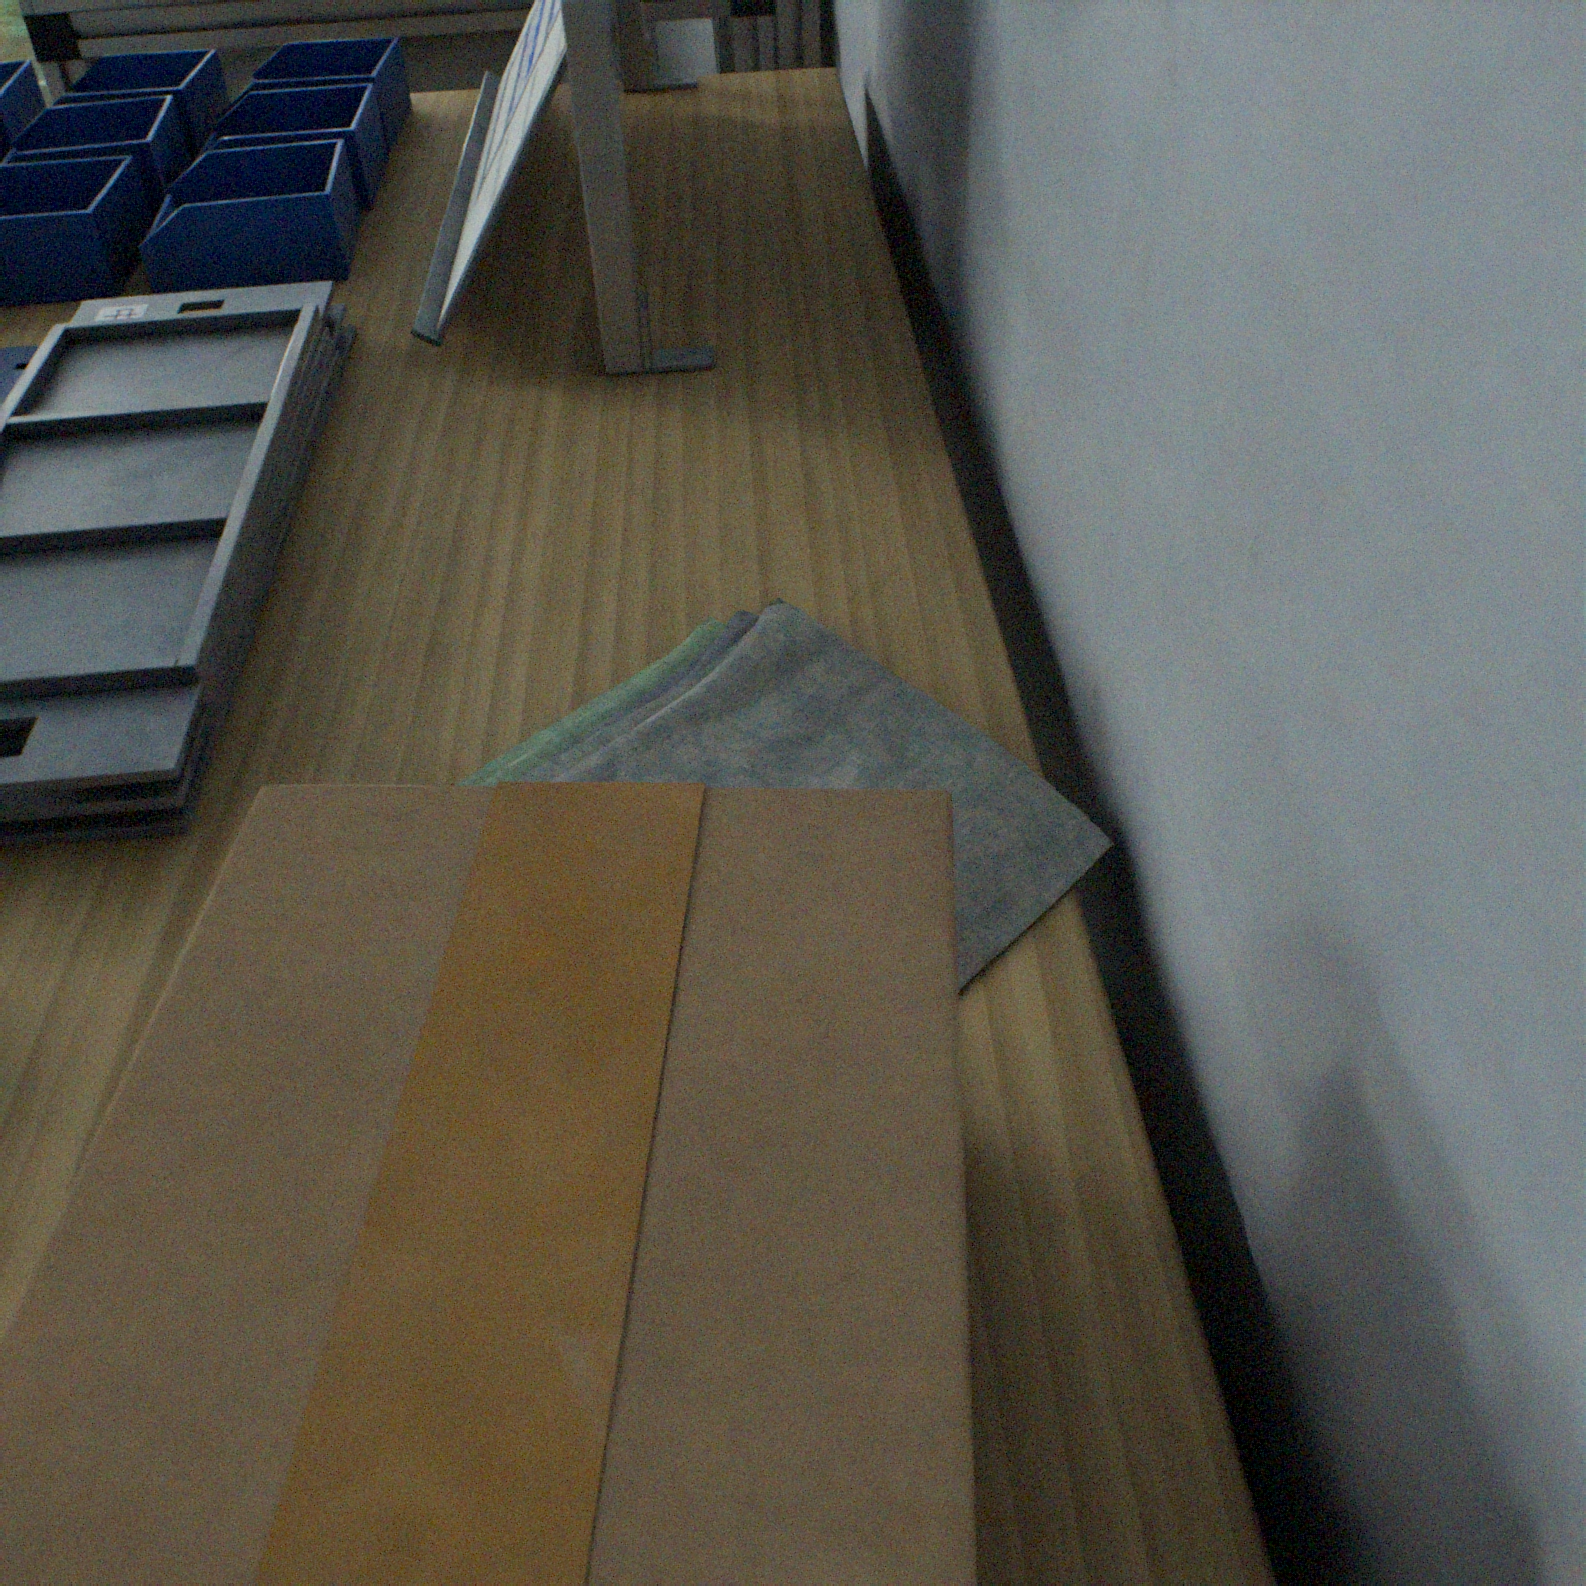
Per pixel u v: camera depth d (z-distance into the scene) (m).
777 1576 0.221
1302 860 0.345
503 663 0.596
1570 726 0.227
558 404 0.758
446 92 1.146
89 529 0.609
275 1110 0.287
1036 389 0.602
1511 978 0.251
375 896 0.329
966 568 0.634
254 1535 0.228
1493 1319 0.266
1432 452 0.266
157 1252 0.265
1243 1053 0.398
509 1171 0.275
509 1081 0.290
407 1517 0.229
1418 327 0.268
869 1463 0.233
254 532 0.623
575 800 0.350
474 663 0.597
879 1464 0.233
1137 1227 0.399
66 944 0.491
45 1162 0.427
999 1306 0.383
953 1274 0.256
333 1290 0.258
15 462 0.670
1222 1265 0.431
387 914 0.325
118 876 0.514
